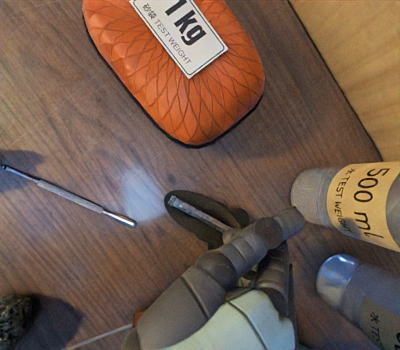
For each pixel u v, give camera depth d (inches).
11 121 8.30
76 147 8.60
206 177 9.26
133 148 8.87
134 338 3.53
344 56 9.17
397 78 8.07
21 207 8.38
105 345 8.85
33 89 8.37
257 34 9.45
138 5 6.48
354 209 6.25
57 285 8.59
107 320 8.85
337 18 8.56
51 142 8.48
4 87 8.25
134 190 8.90
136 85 7.15
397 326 6.46
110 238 8.81
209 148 9.26
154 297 9.07
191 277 4.00
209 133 7.56
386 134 9.65
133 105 8.85
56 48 8.45
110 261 8.83
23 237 8.41
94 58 8.63
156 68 6.74
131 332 3.67
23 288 8.44
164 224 9.07
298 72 9.71
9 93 8.27
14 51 8.28
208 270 4.10
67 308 8.65
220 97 7.12
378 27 7.67
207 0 6.89
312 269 9.94
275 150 9.63
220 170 9.33
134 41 6.66
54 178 8.52
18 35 8.29
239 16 9.33
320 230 9.96
